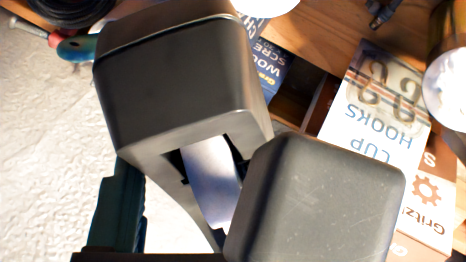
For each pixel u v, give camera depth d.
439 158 0.529
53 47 0.618
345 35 0.518
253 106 0.202
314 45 0.535
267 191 0.086
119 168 0.233
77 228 0.511
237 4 0.401
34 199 0.514
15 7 0.637
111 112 0.202
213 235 0.299
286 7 0.397
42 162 0.545
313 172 0.087
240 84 0.196
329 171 0.087
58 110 0.601
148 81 0.202
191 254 0.175
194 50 0.204
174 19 0.214
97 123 0.612
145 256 0.173
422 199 0.476
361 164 0.088
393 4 0.474
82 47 0.429
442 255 0.442
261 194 0.087
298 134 0.088
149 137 0.192
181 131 0.193
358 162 0.088
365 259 0.086
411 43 0.498
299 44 0.540
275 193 0.085
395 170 0.090
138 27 0.218
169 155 0.228
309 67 0.605
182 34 0.208
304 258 0.084
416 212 0.461
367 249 0.086
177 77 0.200
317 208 0.086
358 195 0.087
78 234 0.506
